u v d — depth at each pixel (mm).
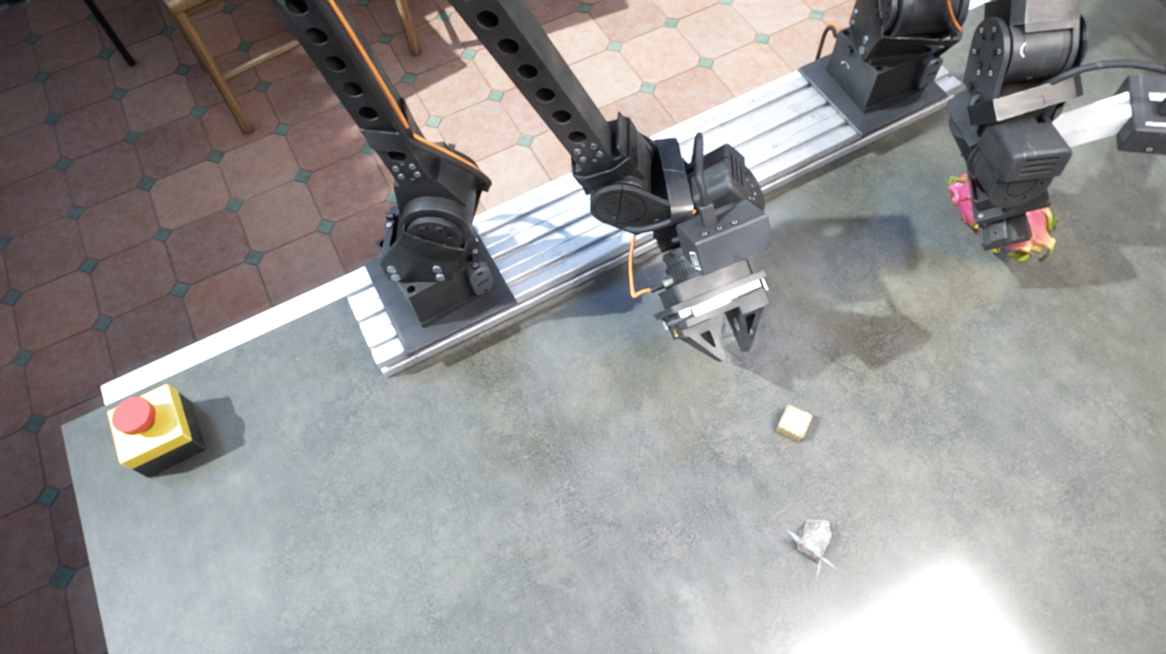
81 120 2255
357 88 641
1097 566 755
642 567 775
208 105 2260
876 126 974
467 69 2280
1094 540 767
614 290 931
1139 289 898
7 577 1627
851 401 849
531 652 742
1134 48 1079
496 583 774
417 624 759
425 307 840
